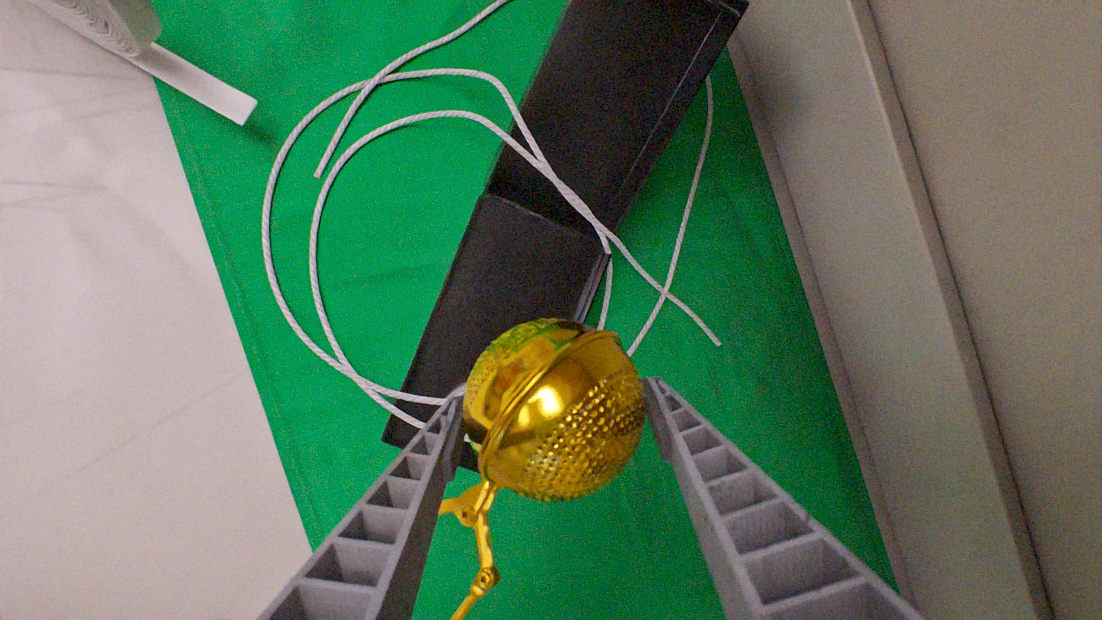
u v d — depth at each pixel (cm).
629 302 33.4
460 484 29.6
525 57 32.6
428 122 30.6
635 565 32.2
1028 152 26.0
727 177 36.1
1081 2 22.7
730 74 36.8
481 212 28.8
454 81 31.2
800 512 9.1
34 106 25.2
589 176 31.3
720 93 36.5
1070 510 29.0
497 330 29.5
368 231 29.1
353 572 9.7
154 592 25.2
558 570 30.8
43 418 24.5
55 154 25.3
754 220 36.5
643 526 32.5
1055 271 26.4
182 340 26.3
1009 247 28.0
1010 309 28.8
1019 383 29.5
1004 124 26.5
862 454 37.9
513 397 12.4
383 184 29.6
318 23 29.1
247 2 28.2
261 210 27.7
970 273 30.1
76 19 23.7
